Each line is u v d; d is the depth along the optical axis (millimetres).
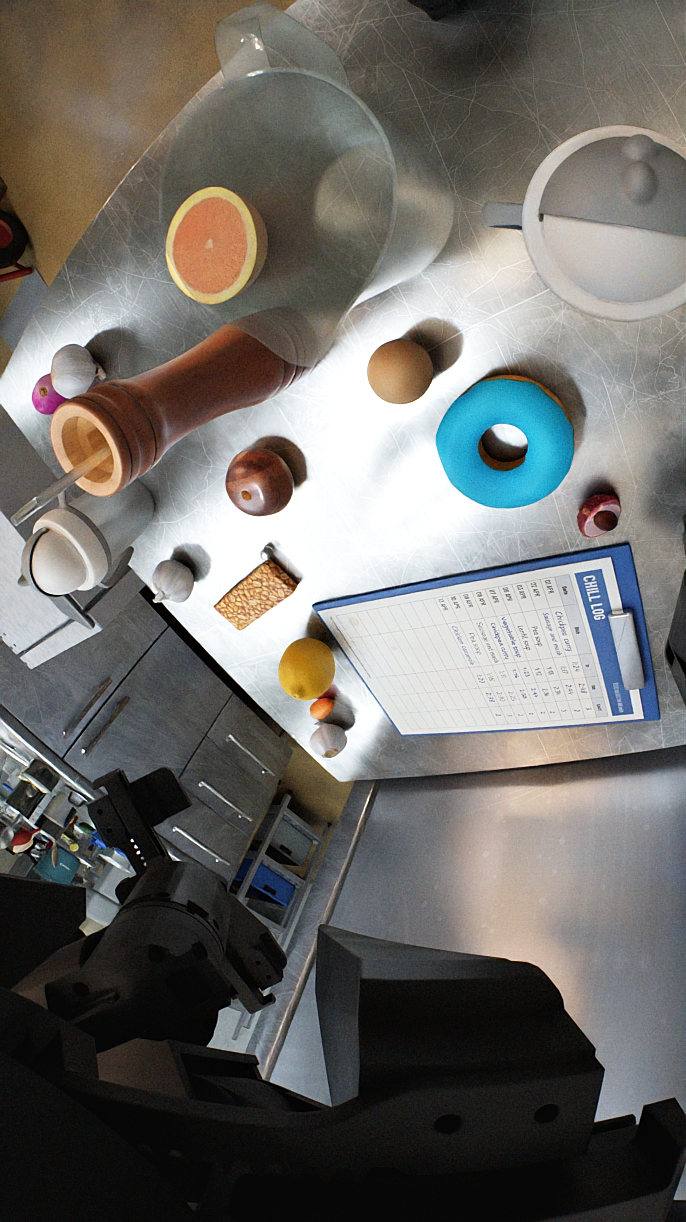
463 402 311
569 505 373
